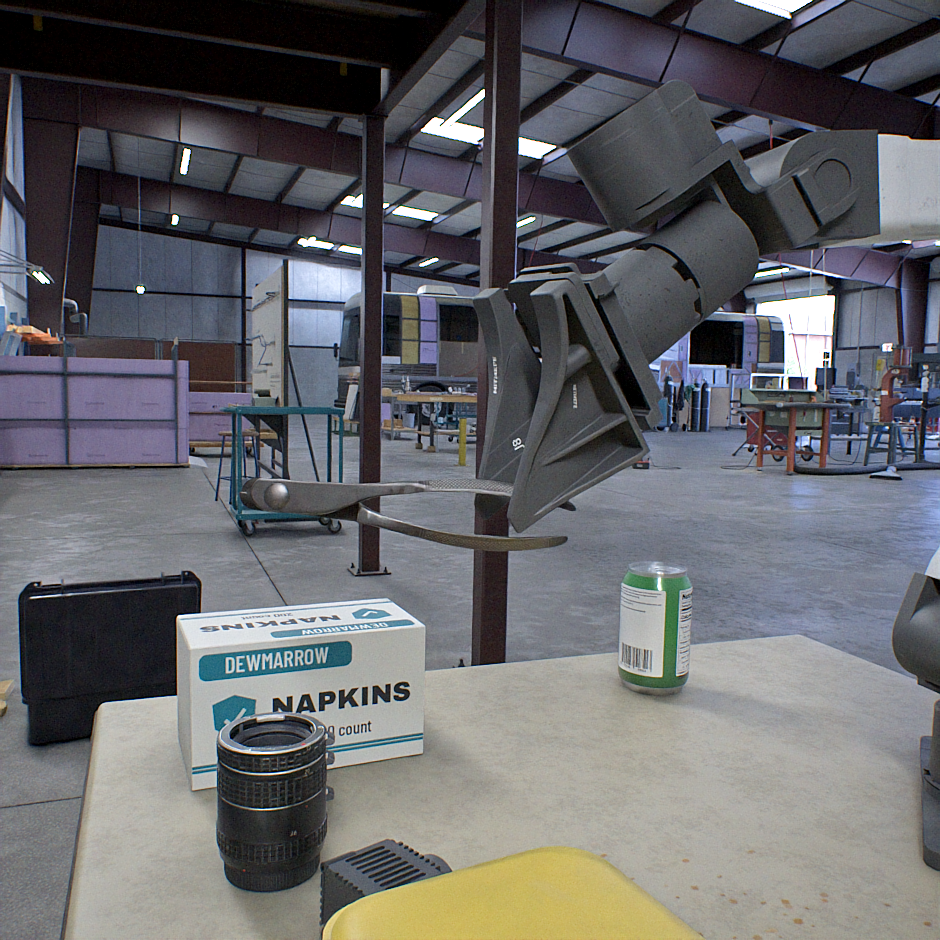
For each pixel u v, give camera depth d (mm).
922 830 553
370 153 4496
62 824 1990
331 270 33131
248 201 24429
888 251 22805
